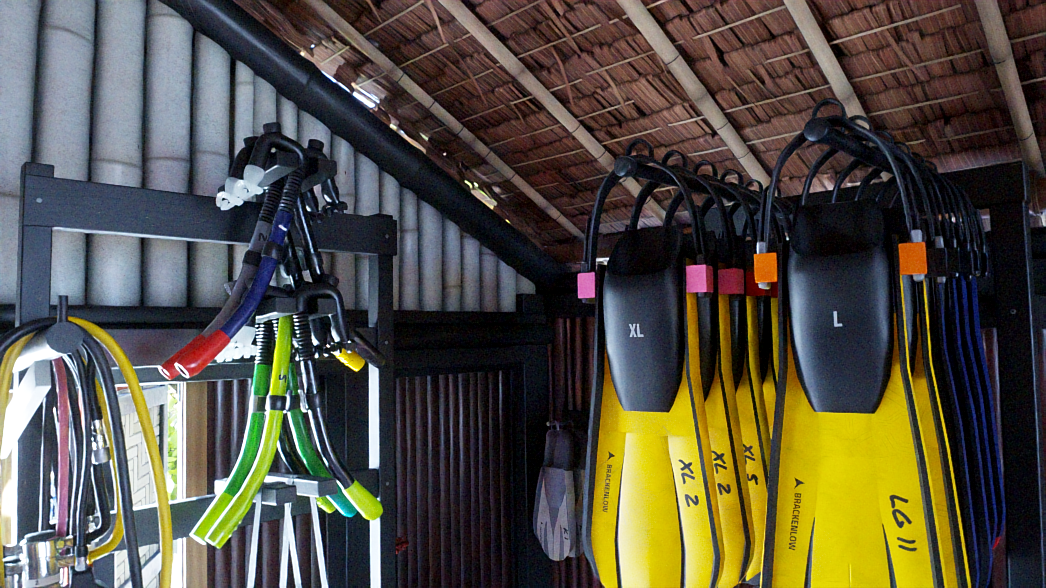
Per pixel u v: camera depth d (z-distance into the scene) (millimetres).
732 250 1005
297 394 1167
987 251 1072
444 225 2013
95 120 1380
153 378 1382
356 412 1735
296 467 1228
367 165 1815
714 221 1465
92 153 1379
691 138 1670
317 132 1713
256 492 1069
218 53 1544
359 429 1738
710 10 1300
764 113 1518
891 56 1268
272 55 1578
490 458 2133
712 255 1035
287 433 1225
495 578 2113
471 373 2095
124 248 1383
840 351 787
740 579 979
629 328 969
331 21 1624
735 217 1431
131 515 765
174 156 1460
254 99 1618
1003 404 1085
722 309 1010
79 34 1343
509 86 1692
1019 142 1329
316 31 1729
